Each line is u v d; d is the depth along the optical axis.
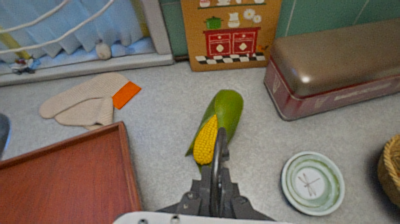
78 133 0.388
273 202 0.287
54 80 0.485
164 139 0.363
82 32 0.434
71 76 0.478
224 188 0.130
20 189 0.260
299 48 0.302
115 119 0.398
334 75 0.270
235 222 0.087
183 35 0.416
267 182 0.304
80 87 0.453
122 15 0.404
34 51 0.476
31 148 0.379
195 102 0.401
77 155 0.316
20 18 0.380
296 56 0.293
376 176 0.285
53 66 0.481
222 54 0.404
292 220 0.269
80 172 0.277
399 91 0.356
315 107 0.329
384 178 0.254
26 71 0.489
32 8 0.361
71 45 0.469
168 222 0.084
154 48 0.467
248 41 0.380
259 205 0.287
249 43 0.383
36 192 0.251
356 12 0.362
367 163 0.298
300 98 0.296
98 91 0.438
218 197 0.154
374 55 0.280
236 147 0.342
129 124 0.388
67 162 0.303
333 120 0.348
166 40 0.416
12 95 0.475
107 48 0.440
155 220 0.085
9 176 0.290
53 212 0.218
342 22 0.382
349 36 0.309
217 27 0.357
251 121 0.366
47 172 0.286
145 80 0.447
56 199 0.236
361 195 0.274
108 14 0.421
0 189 0.265
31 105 0.446
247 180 0.310
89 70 0.463
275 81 0.348
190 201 0.115
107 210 0.214
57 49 0.482
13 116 0.433
